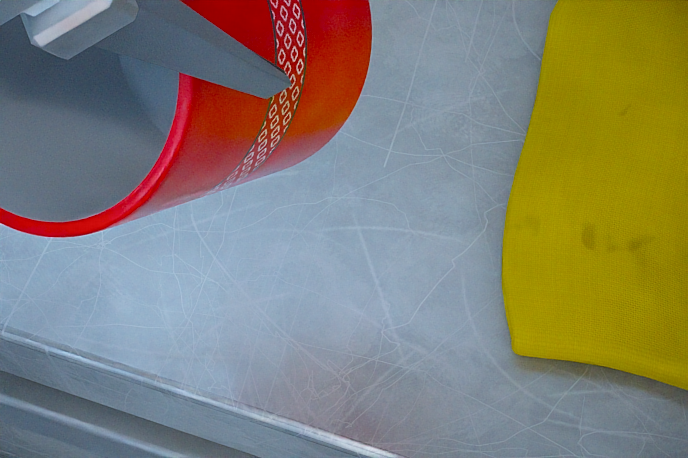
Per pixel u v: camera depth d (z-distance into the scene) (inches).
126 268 23.98
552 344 22.38
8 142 17.17
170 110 19.33
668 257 22.78
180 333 23.40
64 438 25.62
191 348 23.27
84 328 23.56
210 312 23.52
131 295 23.76
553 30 24.80
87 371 23.56
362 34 17.95
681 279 22.60
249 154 16.66
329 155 24.62
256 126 16.36
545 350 22.41
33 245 24.29
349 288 23.52
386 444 22.34
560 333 22.38
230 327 23.38
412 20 25.68
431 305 23.29
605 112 24.02
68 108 18.26
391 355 22.97
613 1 24.96
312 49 16.96
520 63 25.13
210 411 23.08
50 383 24.60
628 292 22.57
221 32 14.15
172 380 23.06
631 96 24.10
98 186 17.33
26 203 16.39
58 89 18.25
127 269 23.97
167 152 15.21
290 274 23.71
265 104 16.33
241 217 24.23
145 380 23.14
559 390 22.51
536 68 25.06
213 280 23.76
